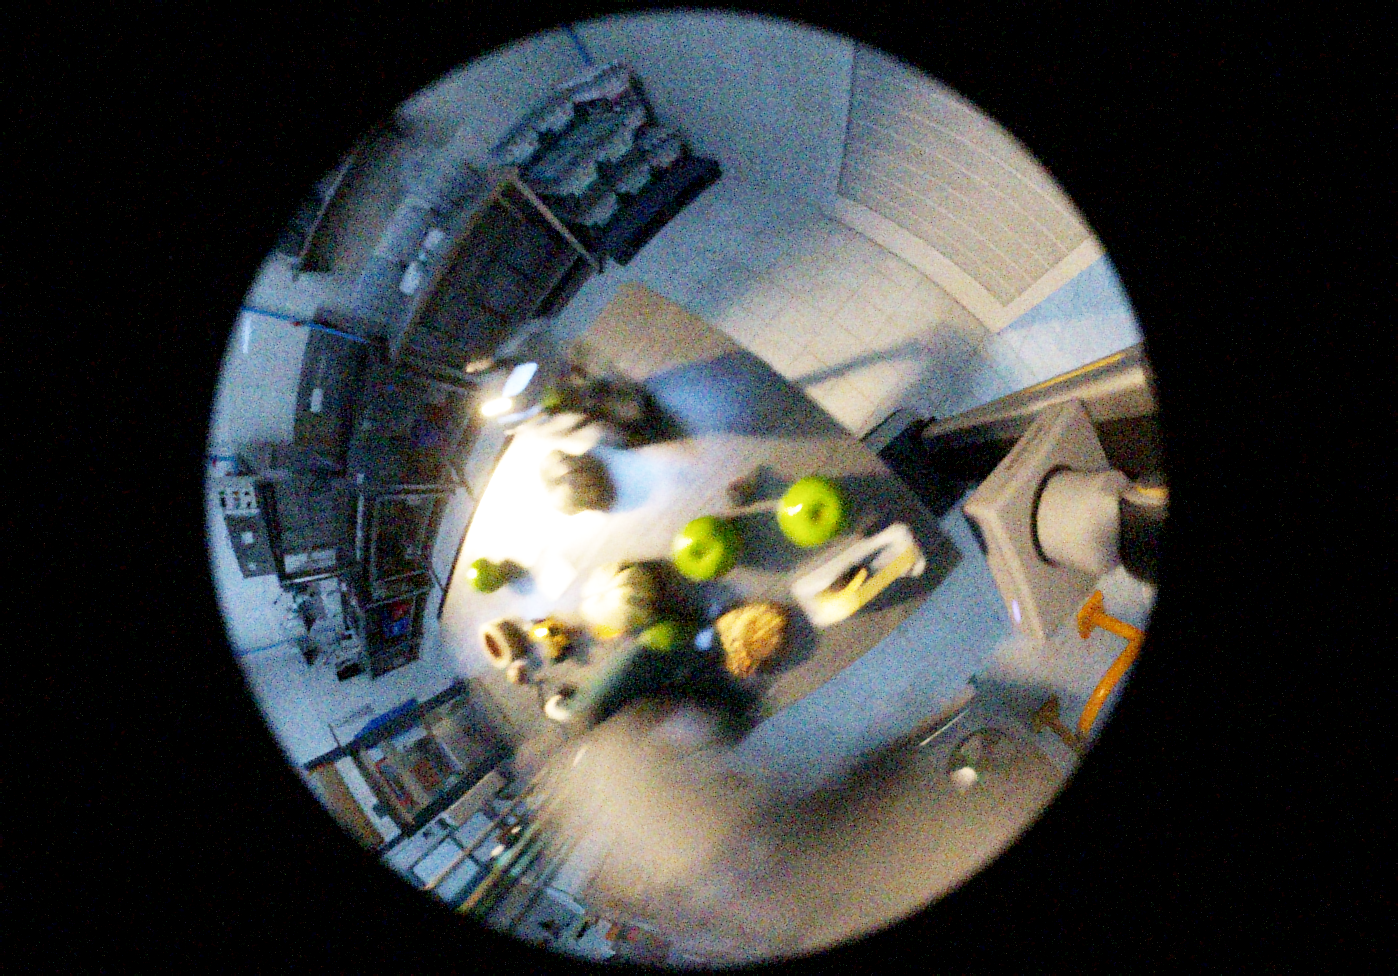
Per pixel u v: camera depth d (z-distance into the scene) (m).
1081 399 0.155
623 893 0.940
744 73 0.380
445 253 0.649
